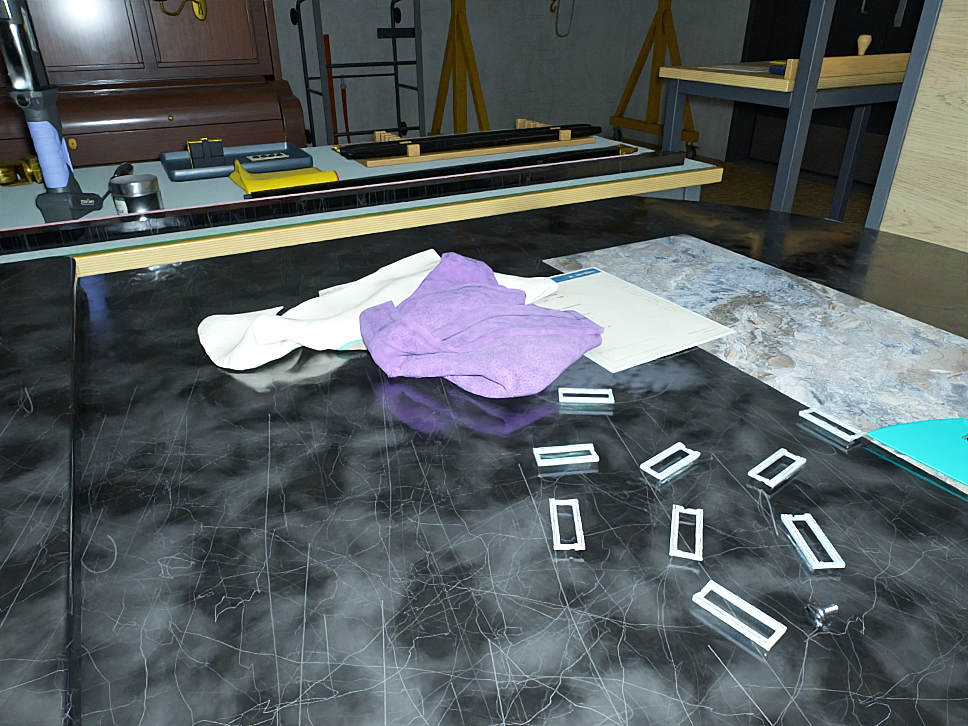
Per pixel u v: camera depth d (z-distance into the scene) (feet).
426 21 16.280
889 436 1.615
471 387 1.835
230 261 2.820
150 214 3.113
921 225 4.279
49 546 1.195
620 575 1.257
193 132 7.484
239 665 1.090
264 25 8.126
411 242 3.032
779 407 1.777
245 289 2.540
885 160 4.370
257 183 3.679
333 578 1.255
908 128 4.219
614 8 18.428
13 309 2.141
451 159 4.522
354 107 16.337
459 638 1.134
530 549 1.319
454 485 1.496
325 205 3.361
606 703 1.027
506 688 1.051
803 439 1.646
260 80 8.149
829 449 1.608
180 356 2.056
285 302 2.426
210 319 2.218
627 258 2.819
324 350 2.086
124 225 2.985
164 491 1.483
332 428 1.700
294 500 1.454
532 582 1.243
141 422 1.730
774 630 1.141
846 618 1.167
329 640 1.132
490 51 17.321
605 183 3.933
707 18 16.380
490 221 3.320
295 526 1.381
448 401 1.813
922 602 1.197
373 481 1.510
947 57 3.939
